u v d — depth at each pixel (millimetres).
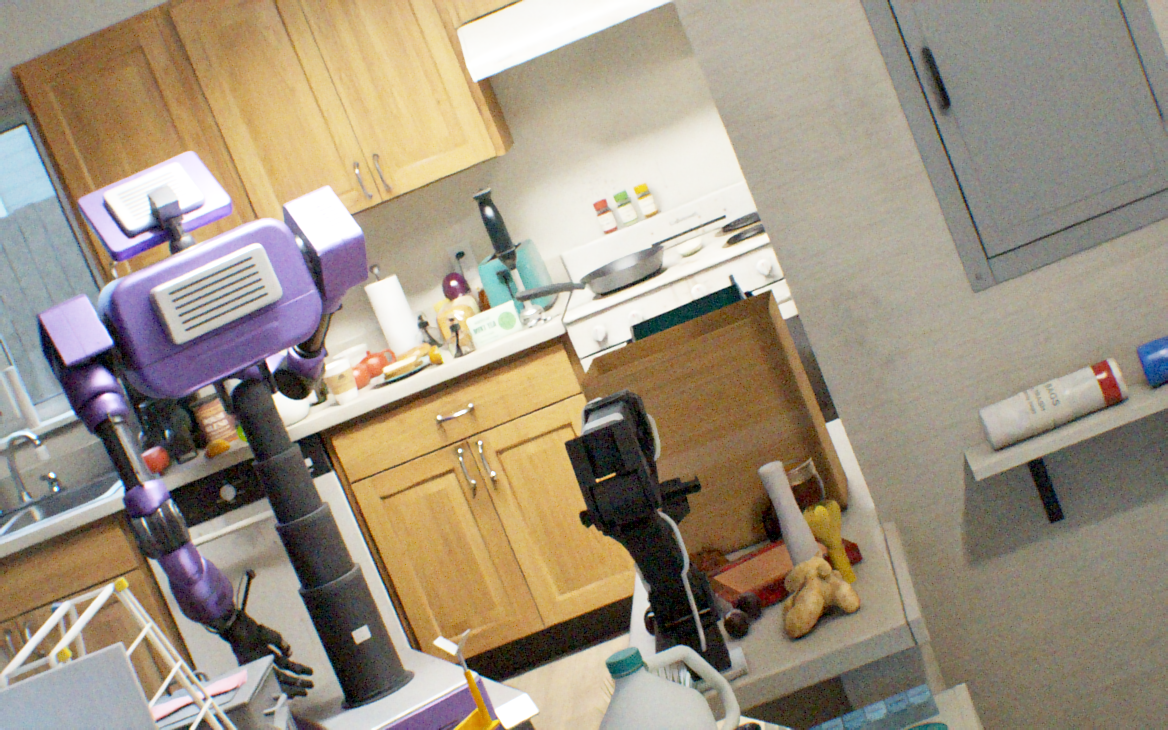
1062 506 3812
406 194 7809
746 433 3976
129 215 6598
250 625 6780
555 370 7263
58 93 7468
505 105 7746
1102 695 3862
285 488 6618
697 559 3941
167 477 7351
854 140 3726
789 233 3756
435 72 7409
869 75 3708
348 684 6701
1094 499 3808
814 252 3759
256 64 7421
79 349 6399
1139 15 3671
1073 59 3680
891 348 3780
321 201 6679
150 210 6602
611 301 7178
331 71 7414
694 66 7698
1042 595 3838
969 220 3736
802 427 3965
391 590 7425
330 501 7370
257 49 7413
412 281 7858
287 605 7433
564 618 7396
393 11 7375
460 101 7413
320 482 7361
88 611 5653
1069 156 3706
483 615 7408
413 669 6833
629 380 3976
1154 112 3690
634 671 3083
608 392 3983
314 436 7333
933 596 3846
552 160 7770
